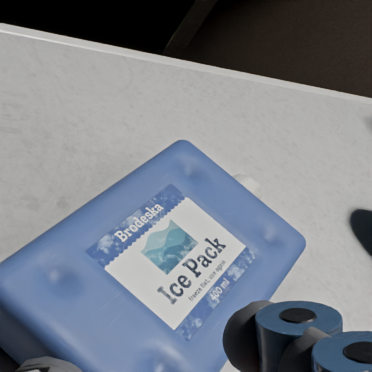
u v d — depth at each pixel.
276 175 0.397
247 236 0.295
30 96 0.336
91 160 0.324
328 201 0.405
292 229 0.315
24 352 0.220
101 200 0.266
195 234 0.280
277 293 0.323
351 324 0.335
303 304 0.161
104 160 0.329
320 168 0.429
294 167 0.414
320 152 0.444
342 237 0.385
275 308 0.160
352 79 0.829
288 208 0.379
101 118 0.352
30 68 0.352
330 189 0.416
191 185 0.301
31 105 0.331
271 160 0.406
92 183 0.313
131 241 0.258
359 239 0.393
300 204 0.388
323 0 0.885
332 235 0.382
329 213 0.397
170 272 0.257
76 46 0.388
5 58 0.347
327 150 0.450
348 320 0.336
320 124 0.472
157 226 0.272
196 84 0.426
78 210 0.258
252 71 1.003
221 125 0.406
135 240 0.260
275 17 0.967
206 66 0.447
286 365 0.141
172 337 0.234
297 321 0.150
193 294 0.255
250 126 0.422
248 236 0.295
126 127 0.357
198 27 1.077
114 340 0.222
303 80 0.905
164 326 0.236
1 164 0.293
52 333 0.213
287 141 0.432
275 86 0.479
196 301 0.253
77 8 1.607
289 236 0.310
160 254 0.261
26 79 0.344
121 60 0.401
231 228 0.293
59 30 1.565
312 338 0.141
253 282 0.276
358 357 0.129
